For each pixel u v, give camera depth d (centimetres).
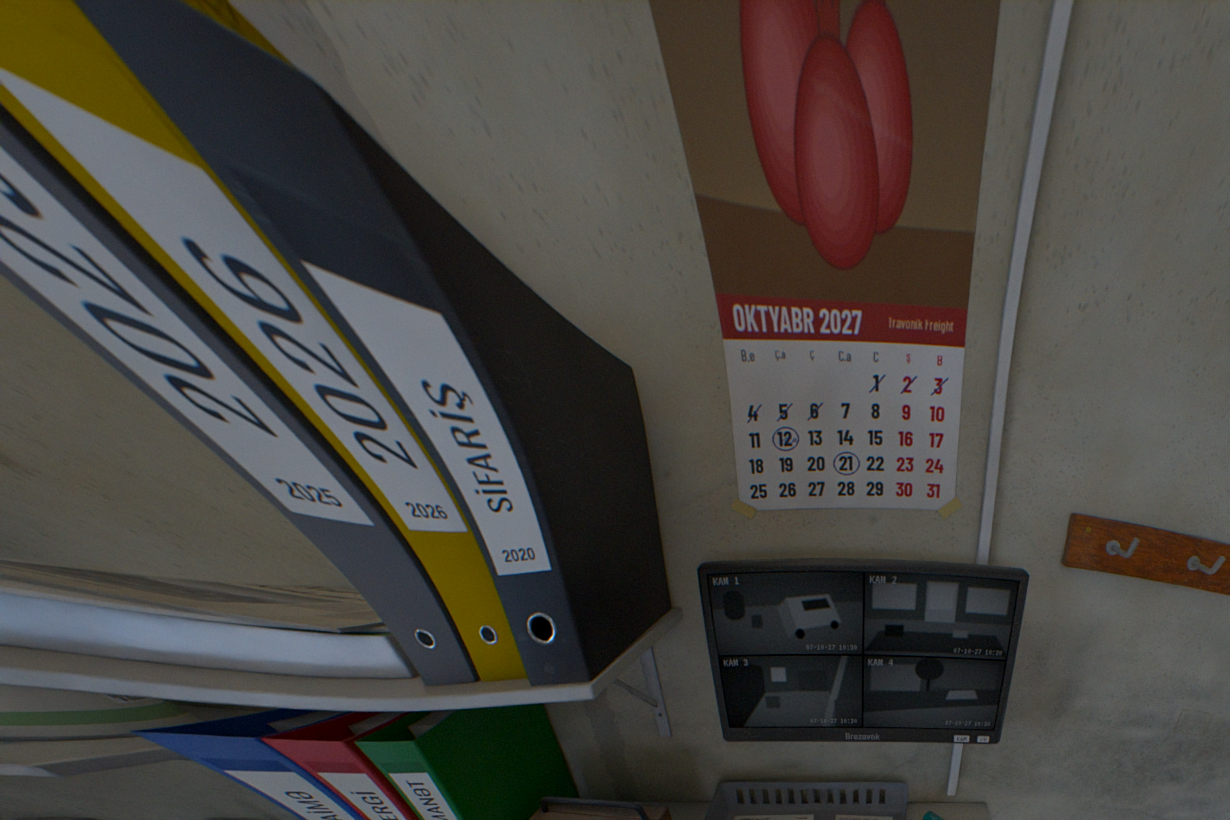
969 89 37.5
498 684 43.9
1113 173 40.0
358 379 29.7
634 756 82.6
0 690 56.9
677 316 43.4
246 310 28.7
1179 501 57.6
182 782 80.3
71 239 28.3
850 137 38.0
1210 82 38.9
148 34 23.7
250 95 23.9
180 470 52.5
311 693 41.3
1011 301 42.9
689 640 69.7
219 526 55.3
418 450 31.6
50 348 48.4
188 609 40.9
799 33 36.3
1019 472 56.1
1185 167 40.4
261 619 40.7
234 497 53.4
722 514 58.0
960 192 39.6
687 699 76.2
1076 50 37.4
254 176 24.9
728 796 85.8
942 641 63.3
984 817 89.7
